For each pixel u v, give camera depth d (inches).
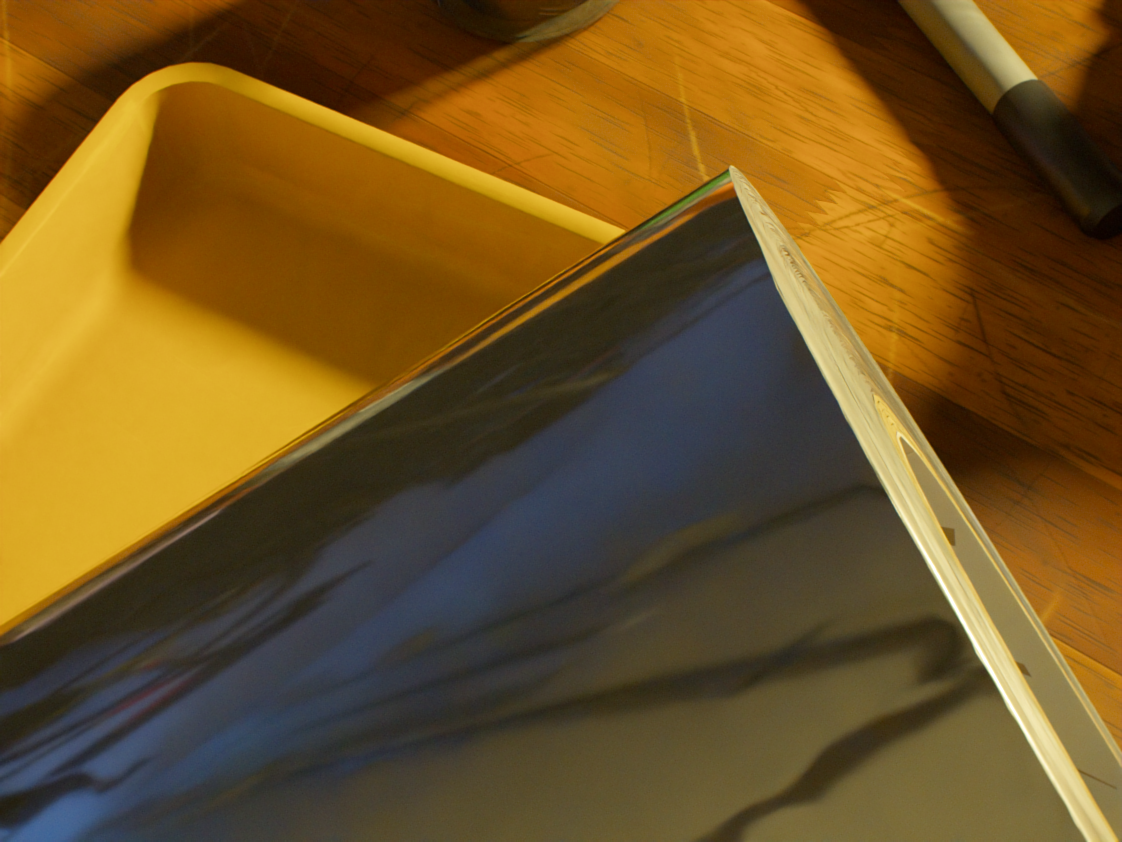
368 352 24.20
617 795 4.60
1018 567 21.95
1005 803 4.30
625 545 4.90
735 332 5.16
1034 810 4.28
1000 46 24.36
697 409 5.04
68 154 26.32
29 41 27.30
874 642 4.51
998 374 23.05
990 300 23.50
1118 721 21.03
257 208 25.39
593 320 5.58
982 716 4.37
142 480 23.81
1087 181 23.28
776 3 25.90
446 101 25.89
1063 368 22.98
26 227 24.08
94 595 6.05
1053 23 25.18
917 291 23.69
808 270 7.20
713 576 4.74
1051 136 23.62
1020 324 23.31
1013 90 23.99
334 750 4.97
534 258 23.69
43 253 24.22
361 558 5.33
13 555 23.58
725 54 25.64
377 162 24.03
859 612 4.55
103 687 5.54
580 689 4.75
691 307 5.33
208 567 5.72
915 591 4.52
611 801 4.60
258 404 24.07
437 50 26.29
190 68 24.86
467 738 4.82
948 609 4.47
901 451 6.09
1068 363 23.00
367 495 5.53
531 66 25.96
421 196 24.03
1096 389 22.80
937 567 4.62
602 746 4.66
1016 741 4.33
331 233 25.06
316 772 4.96
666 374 5.19
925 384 23.12
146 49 26.96
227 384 24.26
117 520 23.61
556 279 6.15
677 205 6.05
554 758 4.70
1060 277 23.52
